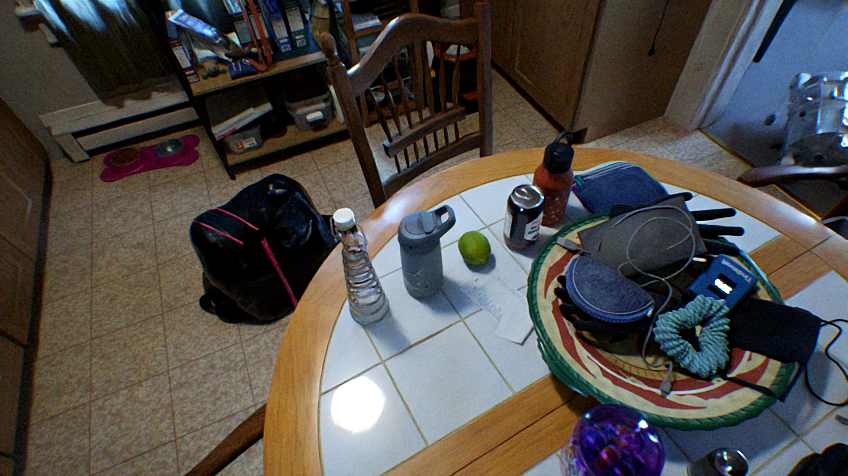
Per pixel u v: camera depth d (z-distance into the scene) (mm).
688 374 677
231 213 1536
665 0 1762
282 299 1636
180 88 2299
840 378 697
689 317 676
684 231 725
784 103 2300
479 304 807
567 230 811
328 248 1631
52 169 2283
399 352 761
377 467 654
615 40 1802
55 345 1673
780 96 2336
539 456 652
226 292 1527
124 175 2223
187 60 1786
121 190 2163
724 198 929
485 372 732
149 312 1739
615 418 678
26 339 1561
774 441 648
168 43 1749
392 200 975
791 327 669
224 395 1524
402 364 747
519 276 840
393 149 1210
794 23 2752
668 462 639
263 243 1510
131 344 1659
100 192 2162
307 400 719
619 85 1999
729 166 2052
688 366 659
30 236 1804
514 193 804
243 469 1380
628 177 918
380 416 698
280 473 656
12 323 1525
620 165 955
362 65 1036
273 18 1853
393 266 869
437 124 1267
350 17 1923
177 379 1567
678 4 1805
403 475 646
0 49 1921
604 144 2185
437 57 2262
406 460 659
